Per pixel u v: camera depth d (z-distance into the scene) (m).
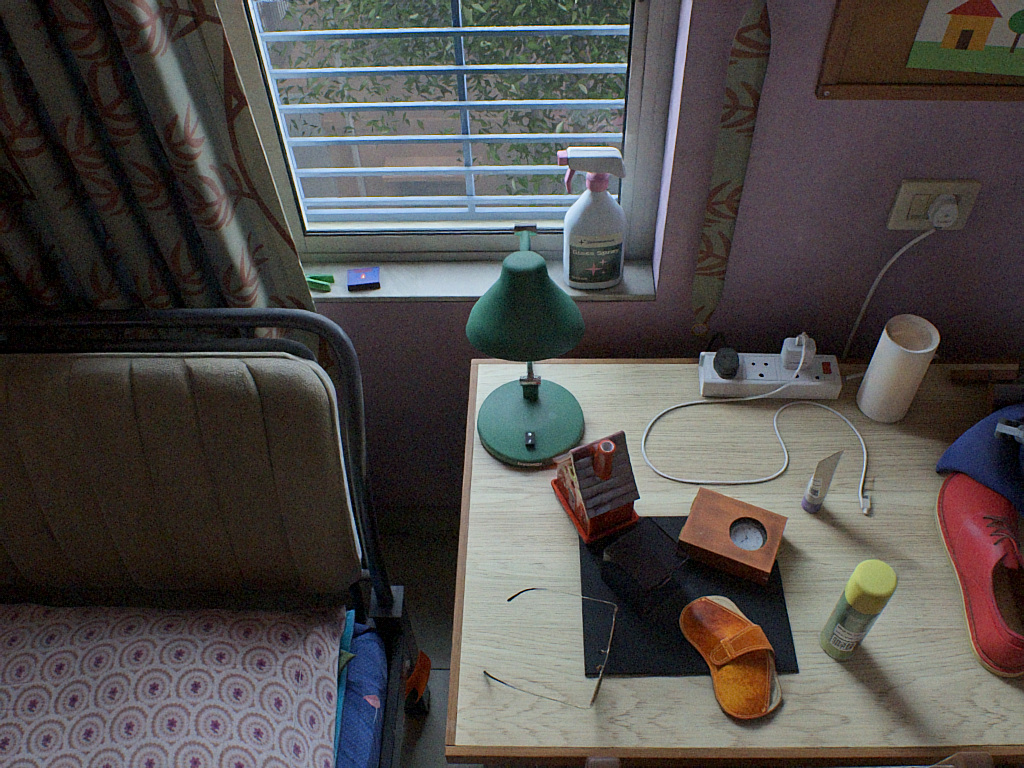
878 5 1.050
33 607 1.268
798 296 1.438
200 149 1.101
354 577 1.336
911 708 1.068
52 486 1.218
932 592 1.163
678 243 1.359
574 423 1.332
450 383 1.624
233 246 1.218
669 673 1.107
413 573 1.962
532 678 1.109
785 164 1.243
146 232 1.282
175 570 1.320
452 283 1.475
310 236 1.485
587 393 1.391
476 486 1.290
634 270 1.483
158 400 1.156
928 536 1.216
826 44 1.099
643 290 1.453
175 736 1.116
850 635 1.060
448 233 1.476
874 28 1.073
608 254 1.398
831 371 1.355
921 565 1.189
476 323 1.008
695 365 1.421
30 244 1.236
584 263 1.410
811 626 1.140
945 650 1.113
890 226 1.312
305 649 1.250
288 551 1.285
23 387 1.156
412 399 1.662
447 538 2.015
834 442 1.320
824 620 1.145
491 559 1.215
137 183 1.134
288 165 1.380
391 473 1.849
